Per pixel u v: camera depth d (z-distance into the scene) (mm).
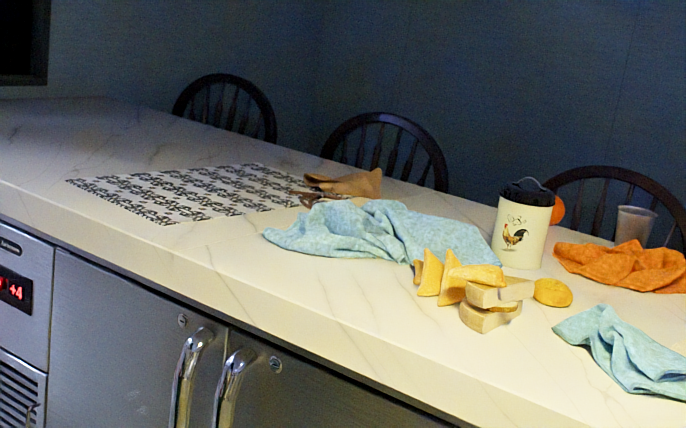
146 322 1545
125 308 1575
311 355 1335
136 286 1551
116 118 2509
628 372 1180
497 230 1637
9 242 1767
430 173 3510
